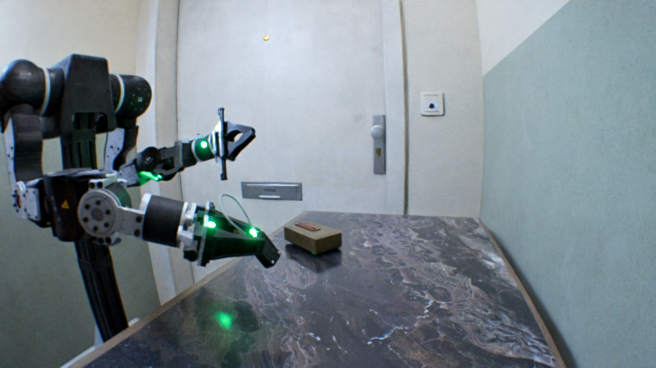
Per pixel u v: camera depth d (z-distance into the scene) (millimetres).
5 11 579
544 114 469
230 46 1365
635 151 213
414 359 299
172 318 378
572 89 351
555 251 418
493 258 546
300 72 1297
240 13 1321
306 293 460
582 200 338
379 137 1189
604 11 220
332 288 475
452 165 1052
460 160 1040
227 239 329
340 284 487
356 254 612
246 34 1332
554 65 401
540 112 487
